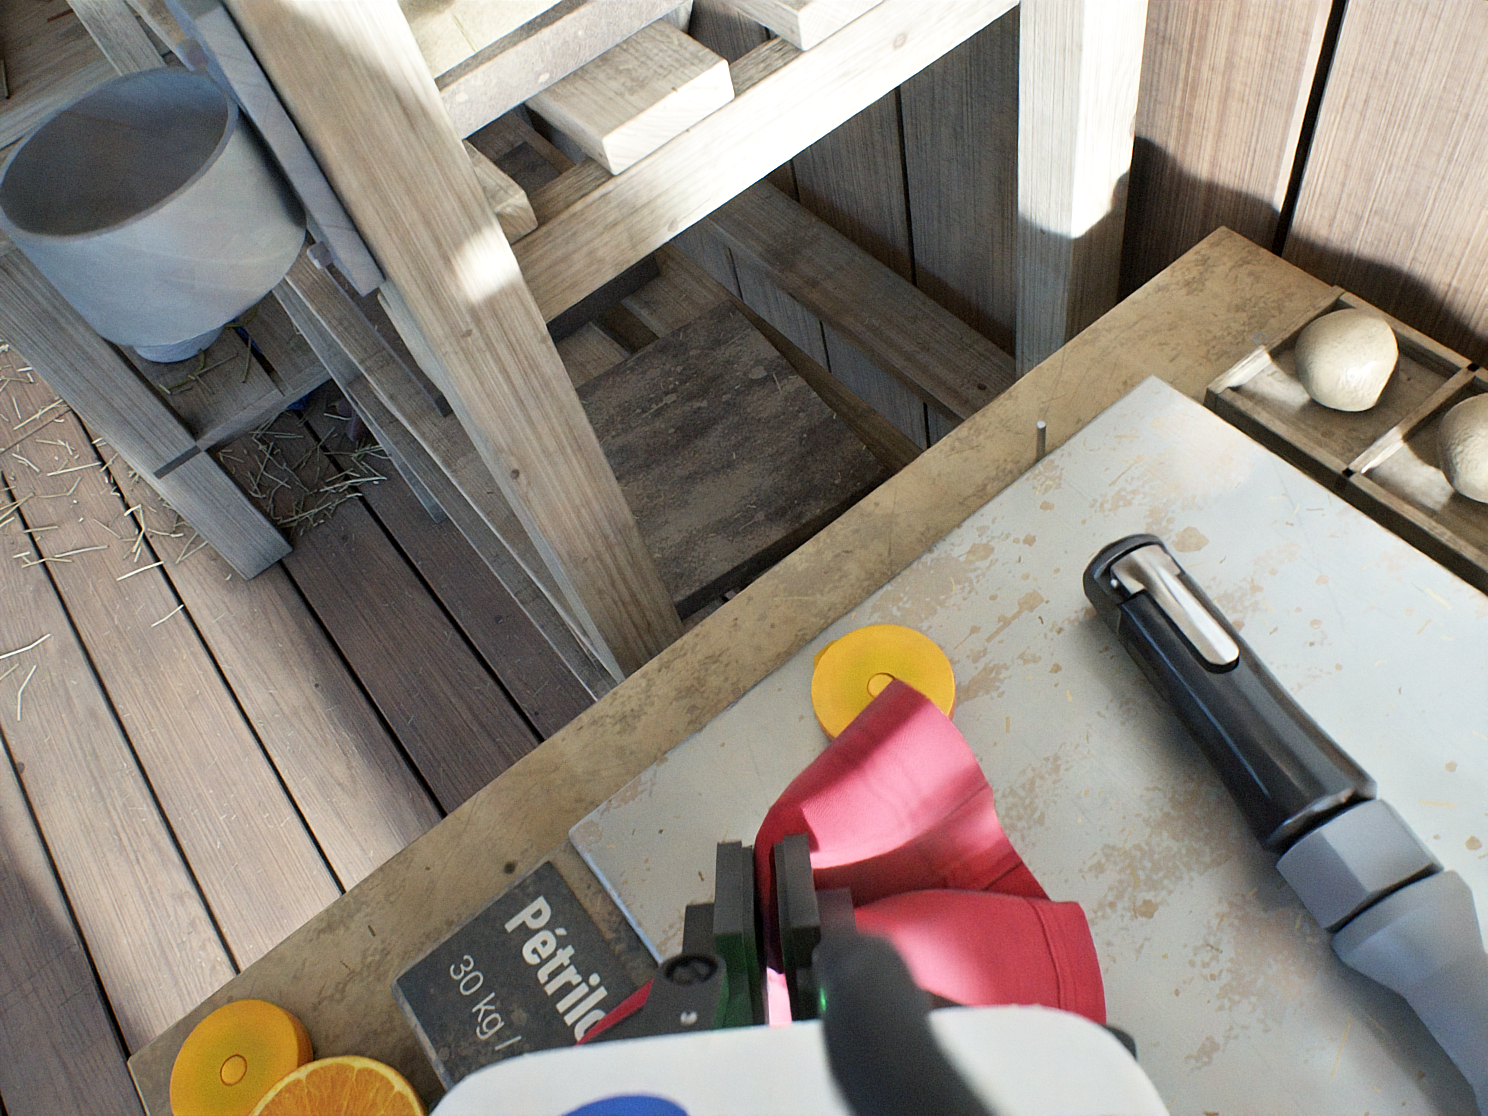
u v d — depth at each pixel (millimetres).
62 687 1675
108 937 1453
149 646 1684
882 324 855
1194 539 440
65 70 1155
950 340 834
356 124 343
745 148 494
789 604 512
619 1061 169
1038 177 604
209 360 1595
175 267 330
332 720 1558
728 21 898
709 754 432
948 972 287
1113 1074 154
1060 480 465
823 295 881
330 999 458
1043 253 641
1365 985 351
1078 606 435
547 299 480
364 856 1444
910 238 885
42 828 1557
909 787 255
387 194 362
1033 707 417
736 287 1235
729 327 852
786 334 1198
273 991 464
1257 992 356
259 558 1695
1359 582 419
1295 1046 346
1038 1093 150
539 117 1420
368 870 1433
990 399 800
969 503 521
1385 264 538
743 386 820
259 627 1664
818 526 759
